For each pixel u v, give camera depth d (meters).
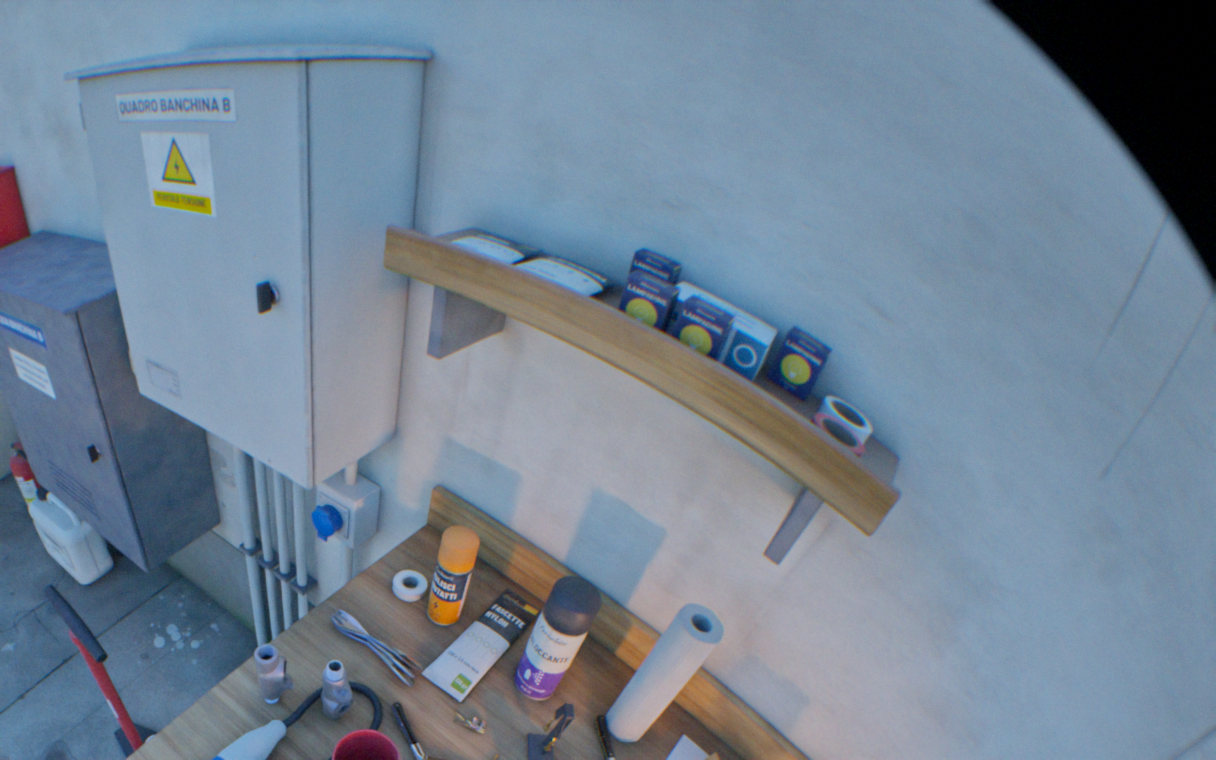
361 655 0.935
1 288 1.009
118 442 1.235
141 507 1.418
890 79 0.151
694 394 0.442
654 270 0.465
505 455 0.853
